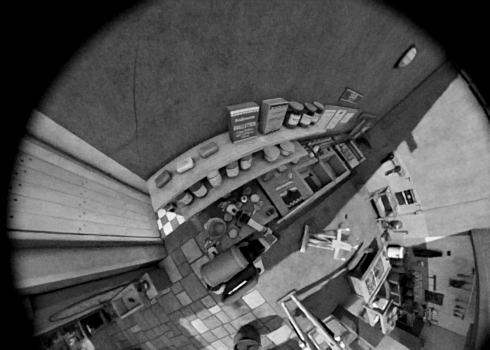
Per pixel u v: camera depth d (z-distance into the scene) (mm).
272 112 356
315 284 1921
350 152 1436
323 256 2018
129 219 1000
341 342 585
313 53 160
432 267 1037
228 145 455
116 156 185
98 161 137
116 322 1034
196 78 163
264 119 396
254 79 248
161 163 380
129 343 987
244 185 1126
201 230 1807
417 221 1333
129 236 934
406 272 1869
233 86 249
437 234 886
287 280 1870
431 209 936
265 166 791
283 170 1198
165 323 1381
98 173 154
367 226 2316
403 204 1590
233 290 463
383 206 2138
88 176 130
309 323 1784
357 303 1988
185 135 349
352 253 2130
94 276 394
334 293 1945
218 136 457
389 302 1395
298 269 1921
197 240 1770
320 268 1977
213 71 165
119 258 672
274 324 1710
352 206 2304
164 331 1331
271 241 860
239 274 638
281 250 1930
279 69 226
